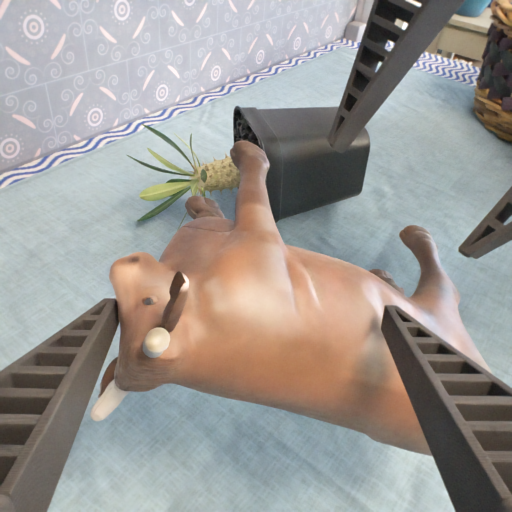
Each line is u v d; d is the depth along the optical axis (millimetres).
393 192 493
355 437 283
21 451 91
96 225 411
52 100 467
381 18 184
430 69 796
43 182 453
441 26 183
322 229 435
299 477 262
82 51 469
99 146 514
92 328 134
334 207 463
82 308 340
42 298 344
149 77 553
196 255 156
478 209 482
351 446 279
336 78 725
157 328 120
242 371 143
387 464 272
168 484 253
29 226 403
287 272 157
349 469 268
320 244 418
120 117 546
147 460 262
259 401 155
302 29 763
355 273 172
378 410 164
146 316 134
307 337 149
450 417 106
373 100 189
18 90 435
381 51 182
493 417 112
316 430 284
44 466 97
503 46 578
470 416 112
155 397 292
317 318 152
